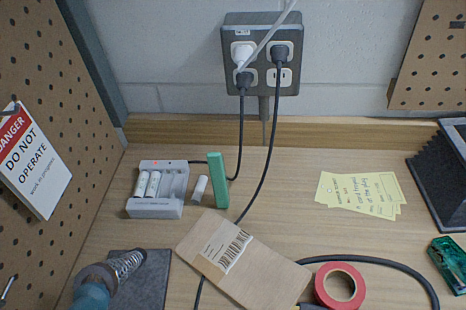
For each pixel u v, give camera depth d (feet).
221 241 1.497
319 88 1.681
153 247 1.566
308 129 1.796
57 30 1.280
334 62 1.564
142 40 1.593
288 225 1.588
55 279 1.314
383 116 1.765
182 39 1.566
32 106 1.163
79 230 1.463
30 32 1.145
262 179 1.480
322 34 1.470
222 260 1.449
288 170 1.809
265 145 1.925
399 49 1.480
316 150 1.888
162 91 1.810
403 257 1.441
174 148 1.986
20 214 1.125
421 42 1.364
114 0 1.463
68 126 1.364
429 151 1.619
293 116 1.799
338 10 1.385
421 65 1.439
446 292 1.334
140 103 1.892
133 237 1.609
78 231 1.456
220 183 1.511
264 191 1.729
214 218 1.581
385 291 1.354
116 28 1.562
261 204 1.678
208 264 1.450
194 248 1.515
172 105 1.876
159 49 1.619
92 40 1.519
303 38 1.348
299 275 1.317
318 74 1.622
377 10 1.368
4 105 1.046
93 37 1.526
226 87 1.572
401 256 1.445
